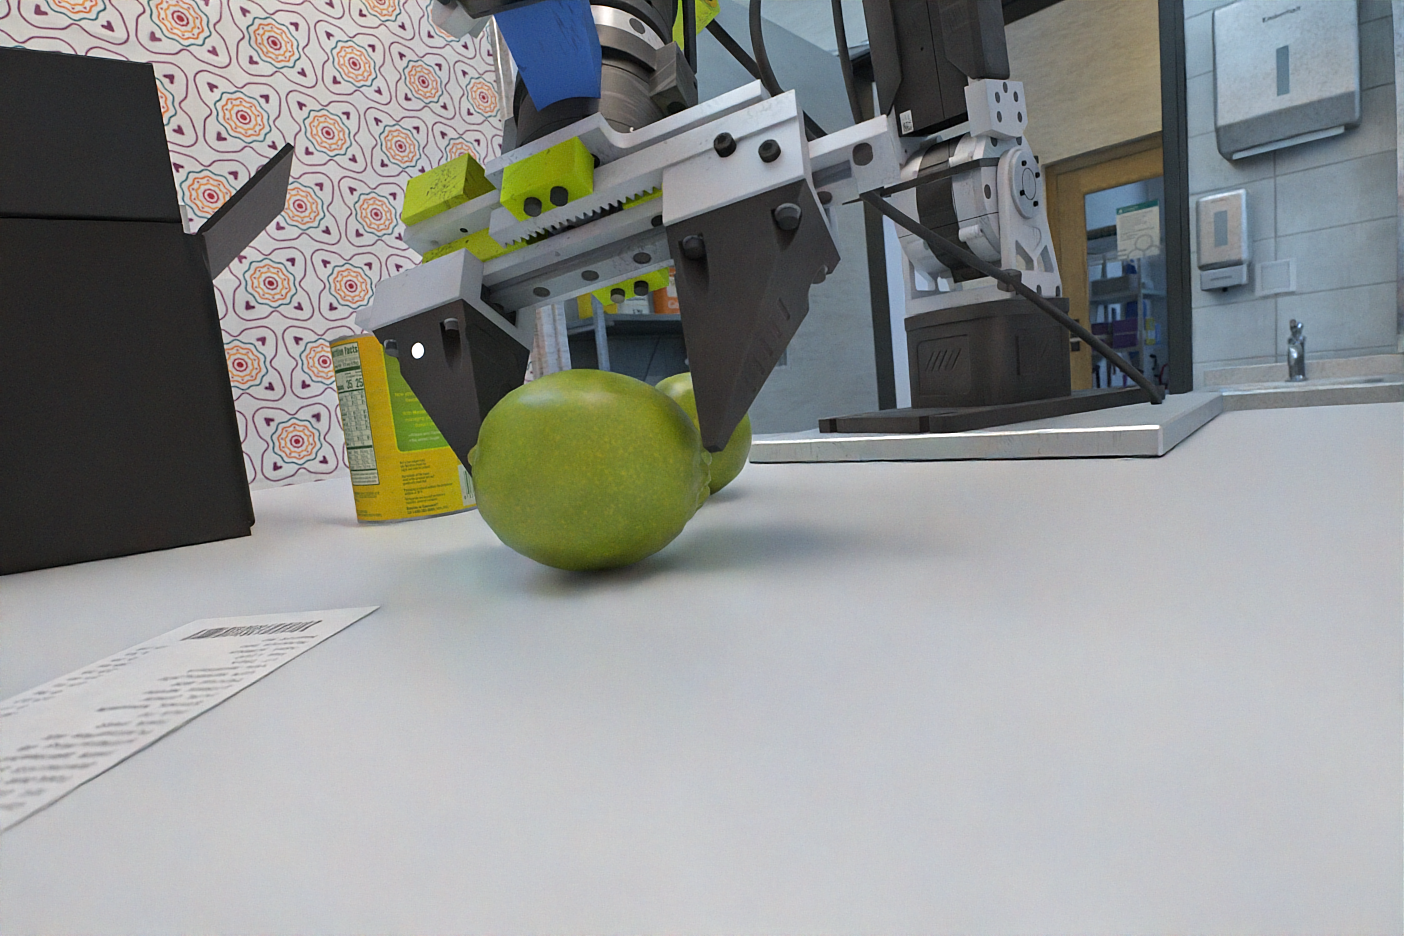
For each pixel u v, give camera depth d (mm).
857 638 141
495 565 247
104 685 157
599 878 77
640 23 252
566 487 192
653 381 2911
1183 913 63
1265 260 1792
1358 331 1688
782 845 79
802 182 189
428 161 892
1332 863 67
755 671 130
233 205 383
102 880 85
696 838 82
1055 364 464
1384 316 1652
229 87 732
